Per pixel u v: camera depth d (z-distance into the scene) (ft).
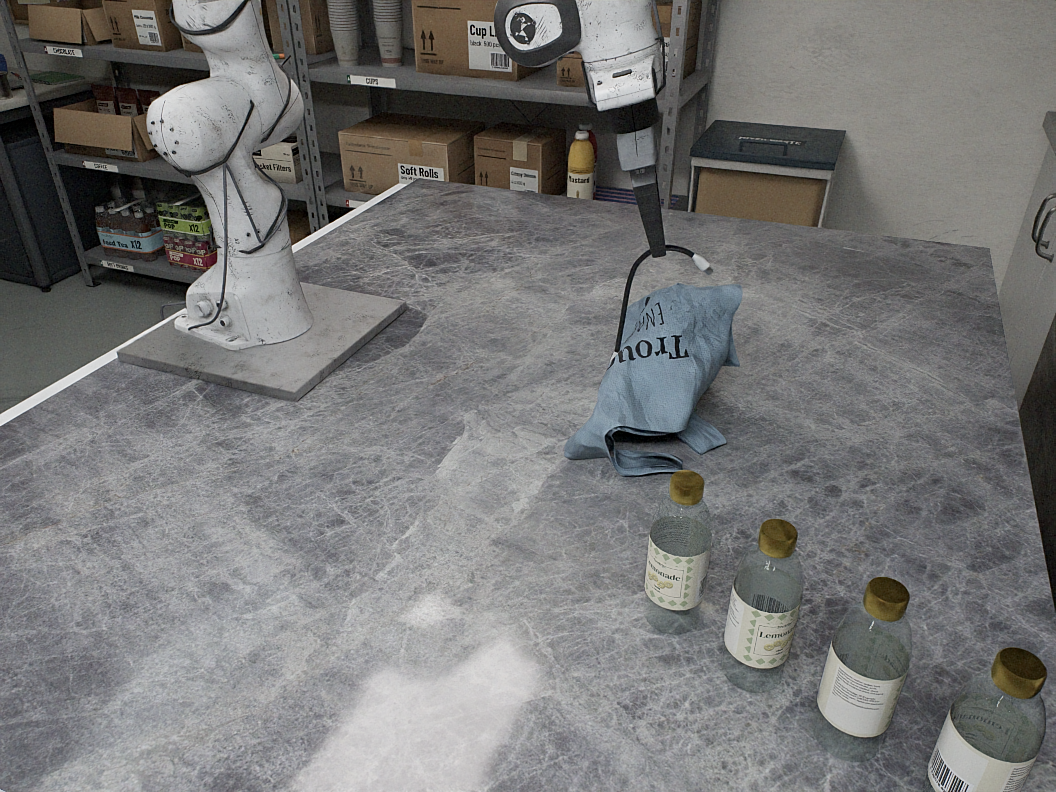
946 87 7.876
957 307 4.808
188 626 2.779
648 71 2.954
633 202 9.021
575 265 5.356
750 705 2.507
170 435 3.730
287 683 2.580
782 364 4.256
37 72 11.823
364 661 2.650
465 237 5.780
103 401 3.974
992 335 4.514
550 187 8.944
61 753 2.385
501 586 2.926
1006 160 7.984
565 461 3.553
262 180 4.016
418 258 5.462
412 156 8.855
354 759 2.358
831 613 2.819
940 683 2.578
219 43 3.623
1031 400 5.409
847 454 3.592
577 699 2.525
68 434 3.740
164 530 3.187
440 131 9.052
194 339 4.377
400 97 10.056
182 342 4.349
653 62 3.013
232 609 2.842
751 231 5.856
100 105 10.793
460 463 3.543
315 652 2.682
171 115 3.576
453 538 3.140
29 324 10.573
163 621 2.799
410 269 5.309
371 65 8.779
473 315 4.747
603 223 6.006
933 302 4.866
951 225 8.438
